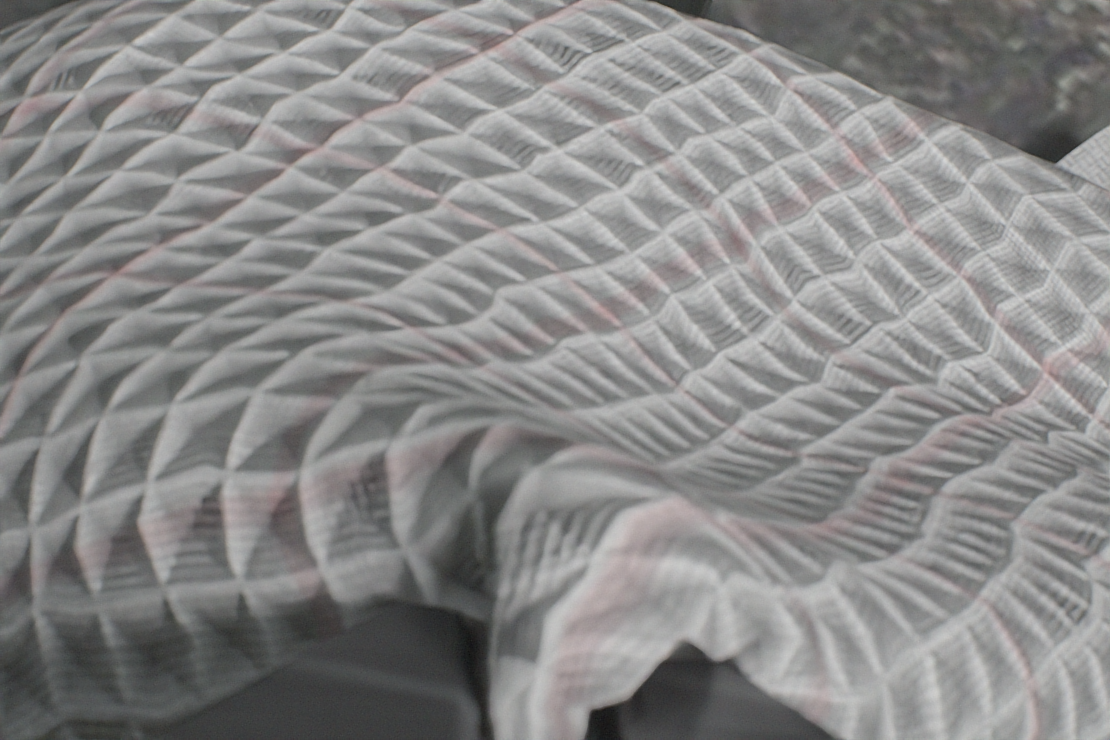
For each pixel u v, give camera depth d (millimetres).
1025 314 204
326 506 114
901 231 202
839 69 257
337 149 168
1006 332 201
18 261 155
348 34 184
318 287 143
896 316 193
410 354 132
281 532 115
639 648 97
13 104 180
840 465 156
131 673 122
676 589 99
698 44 202
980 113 256
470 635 108
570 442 107
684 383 162
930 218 205
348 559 112
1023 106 257
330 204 159
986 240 207
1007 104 257
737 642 102
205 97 174
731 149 192
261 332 133
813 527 129
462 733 93
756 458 153
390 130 173
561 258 165
